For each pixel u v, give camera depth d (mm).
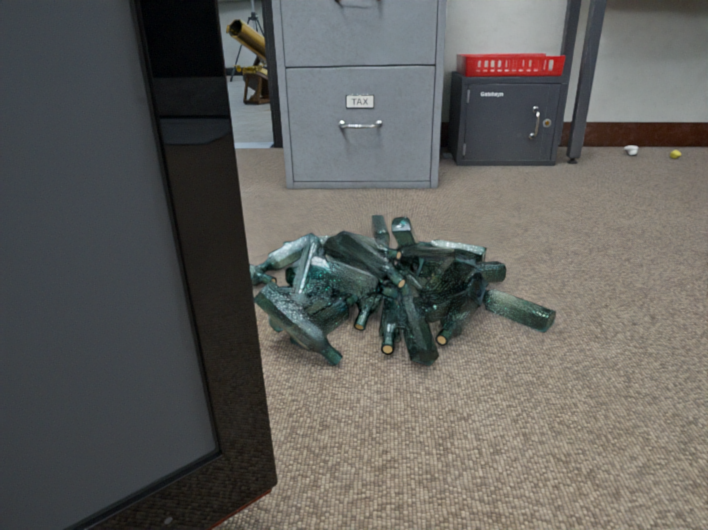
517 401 625
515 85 1608
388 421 598
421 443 564
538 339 750
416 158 1453
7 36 222
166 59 265
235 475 403
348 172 1485
